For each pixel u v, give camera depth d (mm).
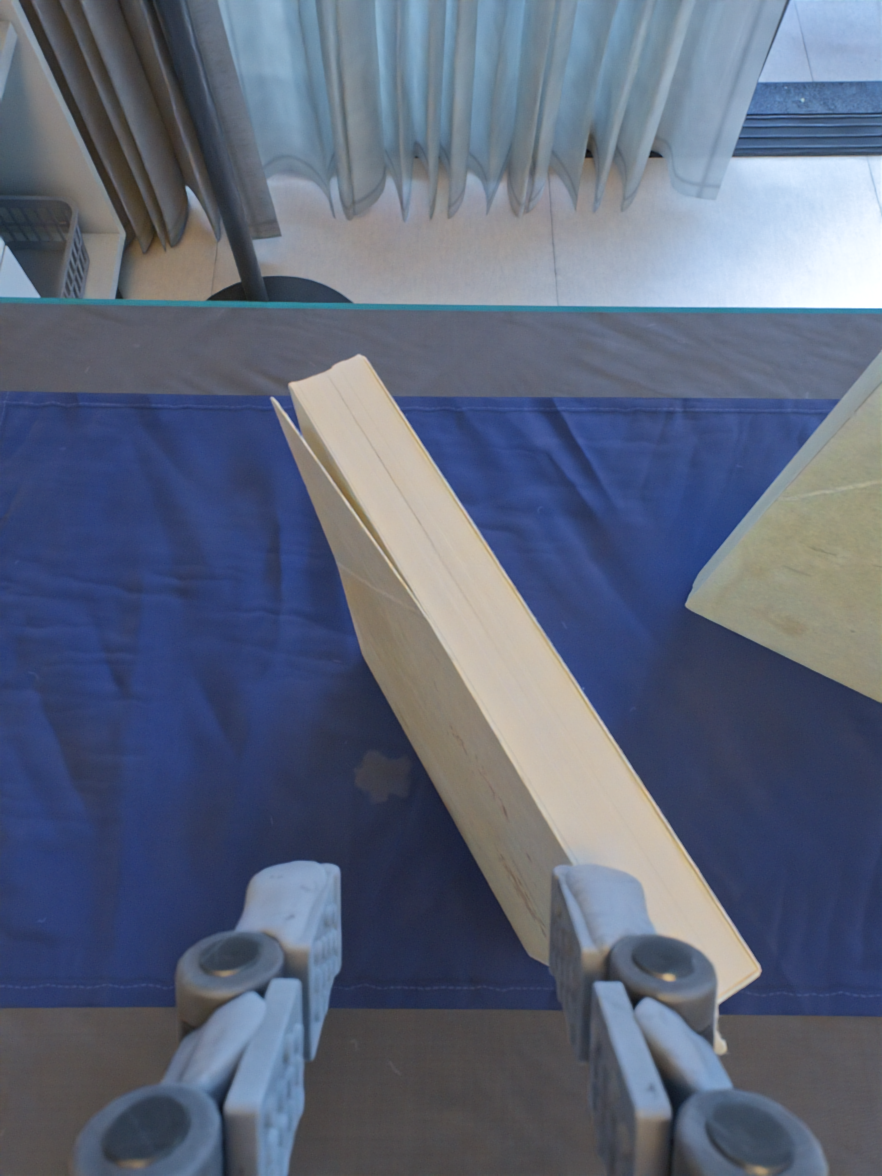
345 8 1123
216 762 356
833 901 337
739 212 1488
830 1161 305
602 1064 90
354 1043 317
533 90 1234
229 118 1209
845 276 1435
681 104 1399
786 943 331
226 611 382
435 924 332
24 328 442
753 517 311
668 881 141
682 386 433
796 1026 321
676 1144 75
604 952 103
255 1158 78
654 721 364
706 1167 71
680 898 141
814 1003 323
